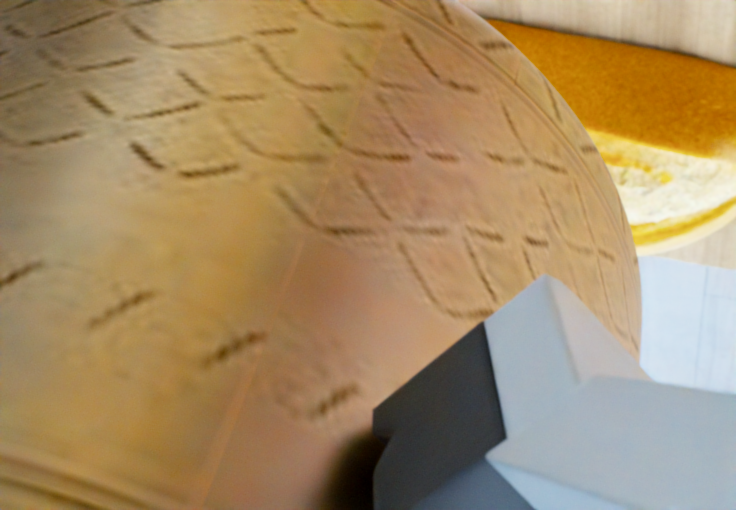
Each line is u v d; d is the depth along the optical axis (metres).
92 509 0.074
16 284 0.086
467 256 0.108
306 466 0.083
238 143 0.103
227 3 0.119
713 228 0.492
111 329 0.085
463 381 0.079
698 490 0.053
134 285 0.088
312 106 0.110
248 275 0.092
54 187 0.095
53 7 0.118
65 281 0.087
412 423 0.080
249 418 0.083
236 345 0.087
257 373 0.086
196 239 0.093
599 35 0.489
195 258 0.092
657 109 0.466
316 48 0.116
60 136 0.101
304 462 0.083
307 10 0.120
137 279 0.089
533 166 0.124
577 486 0.061
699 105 0.466
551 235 0.121
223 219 0.096
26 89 0.106
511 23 0.499
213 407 0.082
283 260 0.095
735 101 0.468
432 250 0.105
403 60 0.121
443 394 0.080
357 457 0.086
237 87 0.109
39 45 0.112
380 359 0.093
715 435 0.056
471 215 0.112
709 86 0.470
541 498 0.068
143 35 0.113
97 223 0.092
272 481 0.080
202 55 0.111
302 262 0.096
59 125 0.102
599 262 0.129
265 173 0.101
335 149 0.107
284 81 0.111
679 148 0.463
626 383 0.065
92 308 0.086
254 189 0.100
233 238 0.095
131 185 0.096
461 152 0.117
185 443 0.079
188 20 0.116
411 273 0.102
